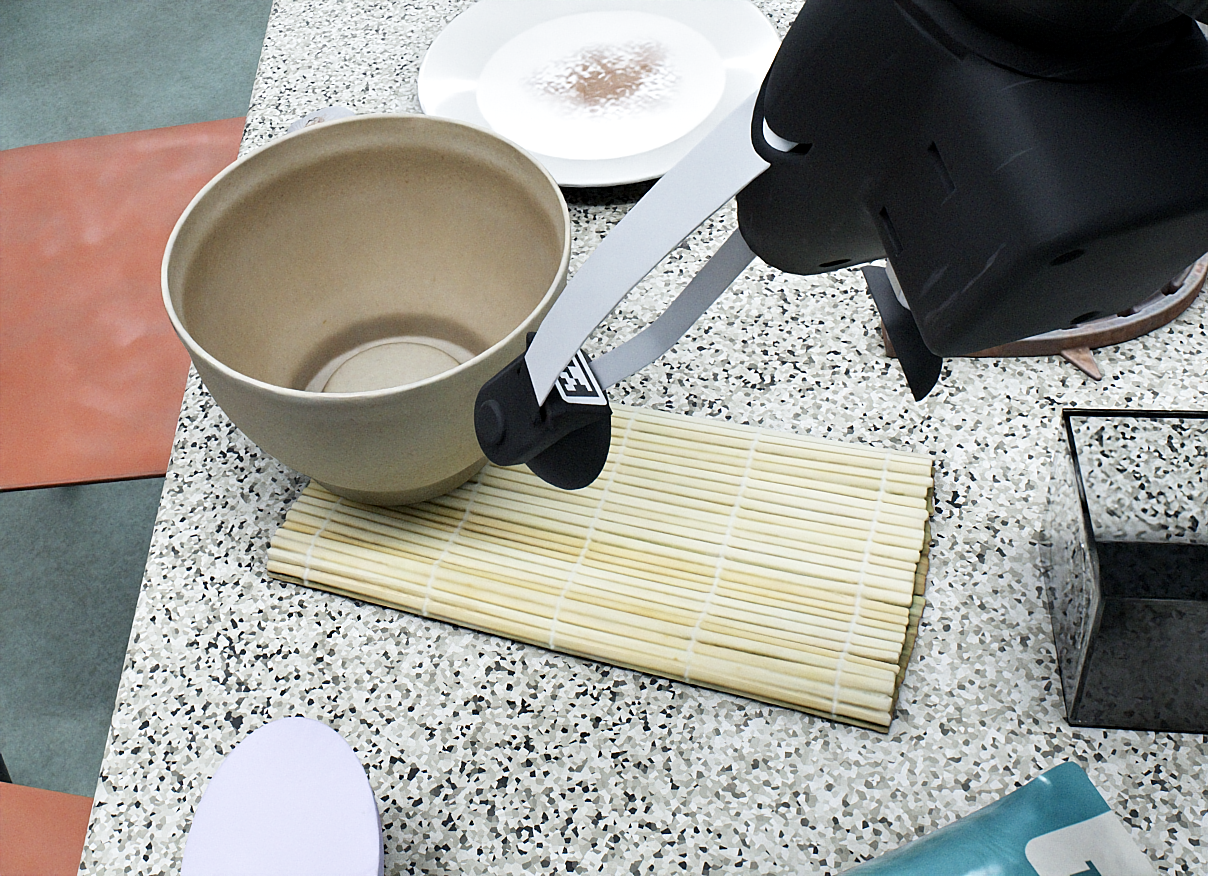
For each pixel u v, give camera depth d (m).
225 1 2.387
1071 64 0.204
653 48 0.819
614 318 0.669
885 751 0.482
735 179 0.262
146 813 0.512
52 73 2.304
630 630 0.528
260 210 0.636
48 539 1.553
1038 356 0.605
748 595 0.533
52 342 1.146
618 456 0.594
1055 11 0.192
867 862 0.431
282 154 0.634
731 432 0.592
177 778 0.521
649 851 0.470
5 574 1.524
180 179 1.285
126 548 1.525
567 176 0.727
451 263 0.653
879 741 0.486
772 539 0.551
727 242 0.311
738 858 0.463
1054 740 0.474
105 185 1.296
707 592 0.537
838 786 0.476
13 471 1.035
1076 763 0.446
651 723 0.507
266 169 0.632
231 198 0.622
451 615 0.551
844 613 0.520
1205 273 0.611
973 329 0.221
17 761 1.342
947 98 0.210
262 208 0.637
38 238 1.255
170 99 2.187
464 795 0.498
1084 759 0.466
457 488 0.597
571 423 0.356
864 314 0.643
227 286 0.626
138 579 1.490
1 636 1.460
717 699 0.510
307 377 0.650
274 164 0.633
